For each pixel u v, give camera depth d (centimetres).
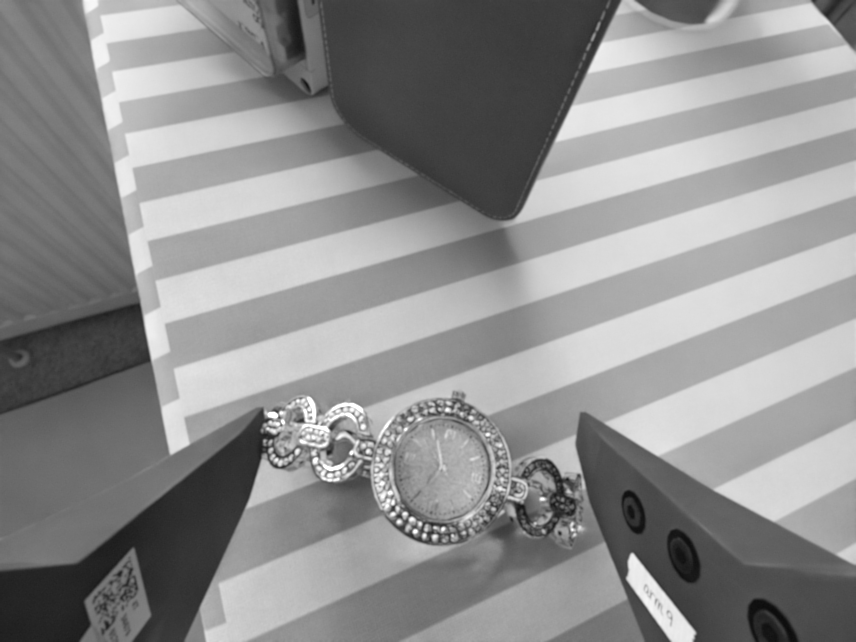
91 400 68.4
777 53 22.9
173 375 14.1
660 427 15.3
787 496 15.0
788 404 16.2
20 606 5.7
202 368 14.3
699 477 14.9
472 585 13.0
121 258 75.6
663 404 15.6
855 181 20.4
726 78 21.8
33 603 5.9
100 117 53.4
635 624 13.2
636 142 19.7
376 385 14.7
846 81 22.8
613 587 13.5
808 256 18.6
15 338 97.7
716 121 20.7
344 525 13.2
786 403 16.2
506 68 11.9
